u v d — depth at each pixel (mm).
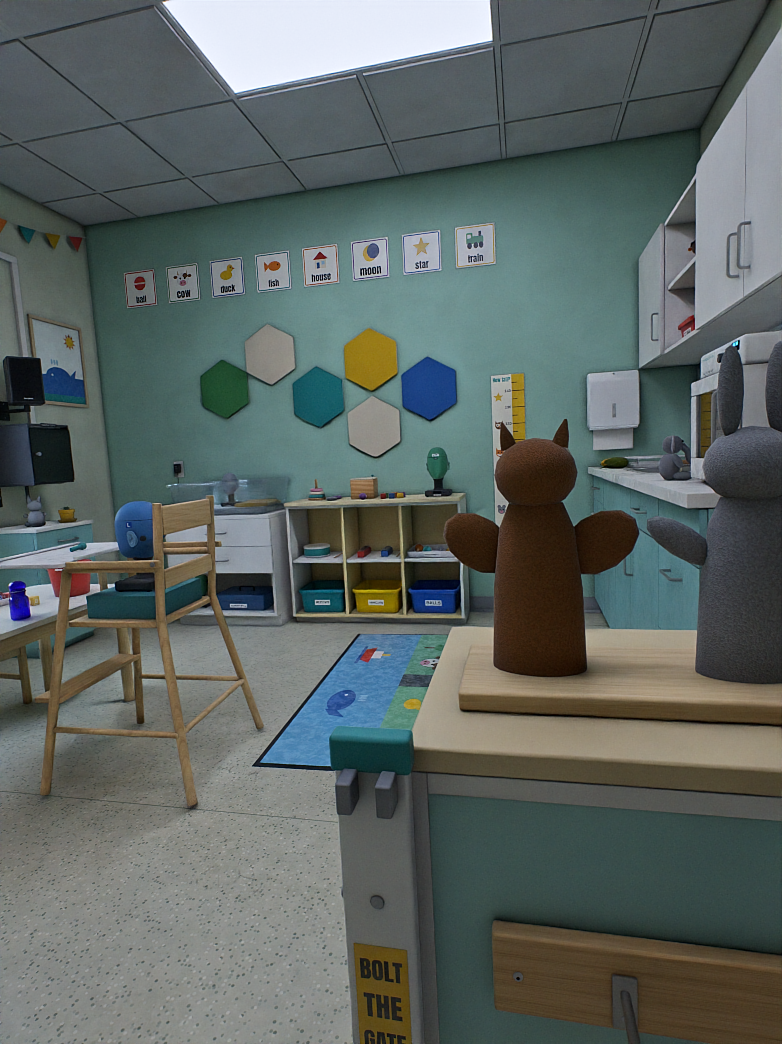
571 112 3020
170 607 1933
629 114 3064
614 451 3543
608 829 457
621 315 3443
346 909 484
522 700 529
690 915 452
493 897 485
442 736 498
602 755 454
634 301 3419
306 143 3183
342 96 2786
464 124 3077
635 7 2313
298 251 3812
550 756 459
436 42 2472
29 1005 1157
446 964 502
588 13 2332
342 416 3883
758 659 521
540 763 461
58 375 3848
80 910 1401
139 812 1788
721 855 441
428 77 2678
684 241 2821
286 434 3983
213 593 2148
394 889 472
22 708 2630
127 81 2599
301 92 2740
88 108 2780
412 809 474
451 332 3665
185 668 3042
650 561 2017
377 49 2496
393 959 479
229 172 3458
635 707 508
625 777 447
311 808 1763
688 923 453
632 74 2745
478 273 3587
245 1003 1138
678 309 2862
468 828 483
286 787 1884
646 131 3240
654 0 2292
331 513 3969
